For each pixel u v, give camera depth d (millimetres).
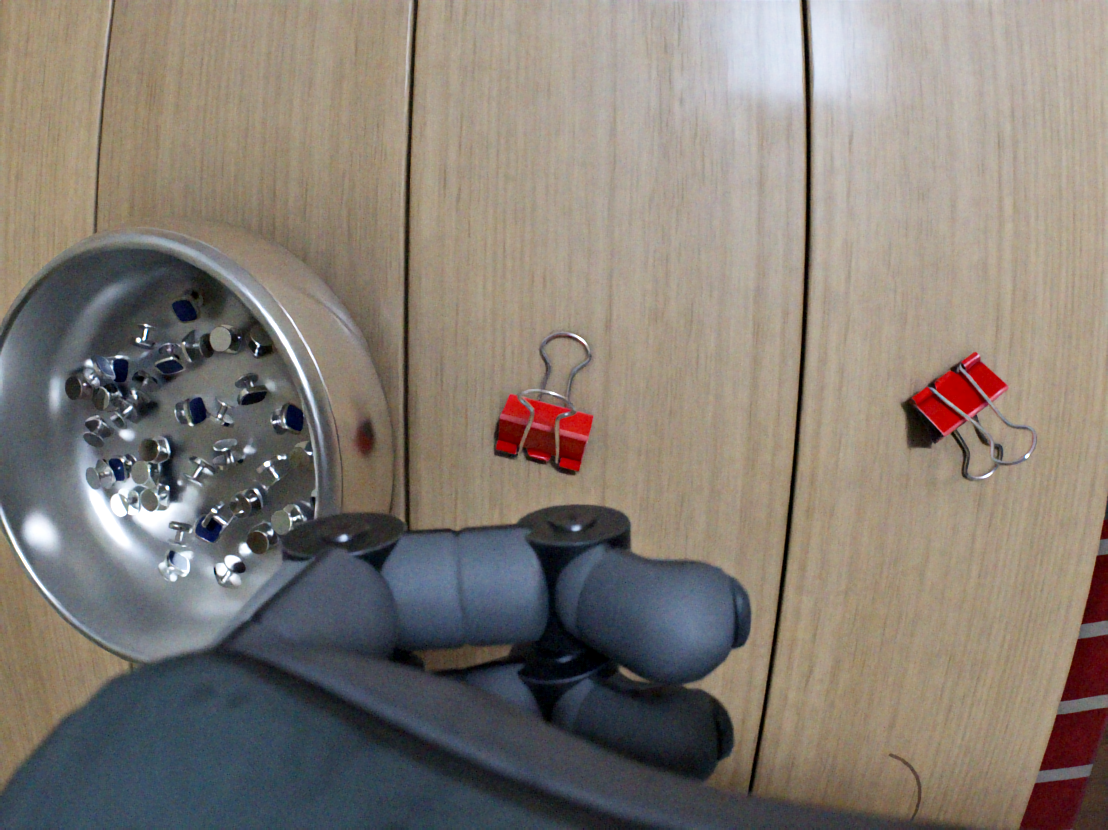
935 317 233
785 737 263
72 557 244
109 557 259
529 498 259
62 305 227
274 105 247
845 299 236
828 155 229
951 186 225
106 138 256
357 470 213
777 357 242
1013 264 227
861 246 233
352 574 72
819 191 232
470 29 236
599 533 80
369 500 221
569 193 241
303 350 201
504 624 78
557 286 247
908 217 229
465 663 272
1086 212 219
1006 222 225
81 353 252
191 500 264
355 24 239
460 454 259
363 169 247
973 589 246
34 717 308
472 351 253
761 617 256
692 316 243
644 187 238
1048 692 248
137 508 261
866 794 263
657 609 67
